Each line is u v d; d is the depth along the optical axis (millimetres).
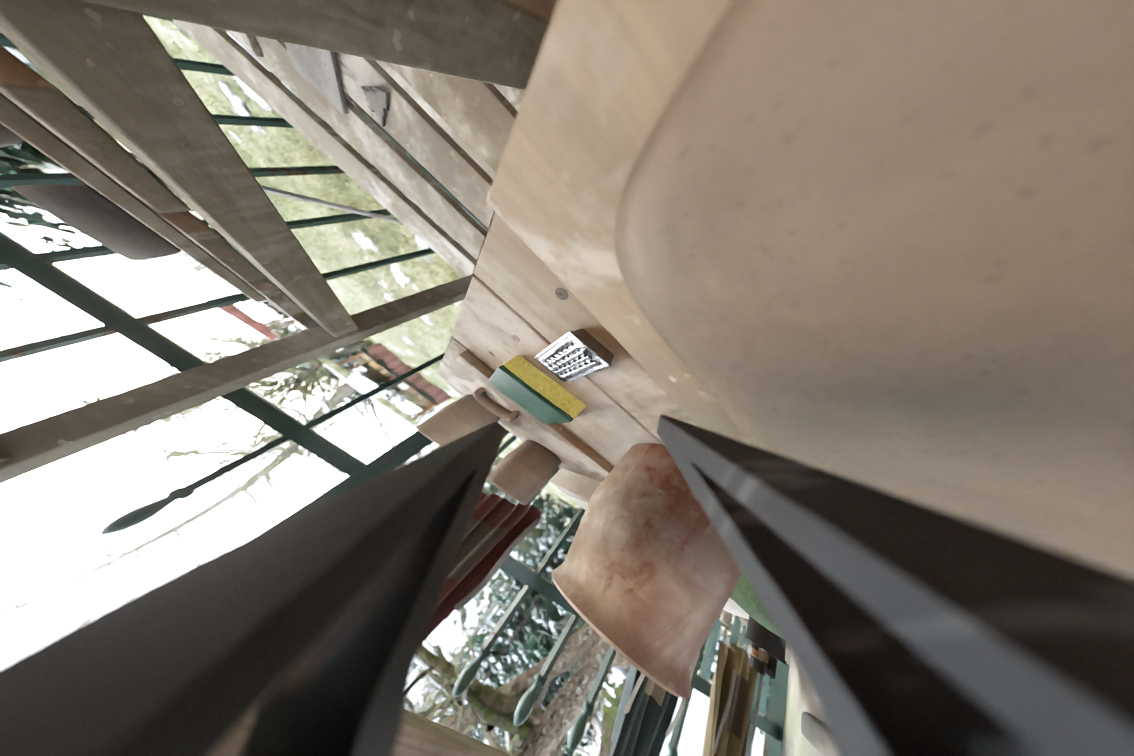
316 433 477
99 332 388
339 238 2171
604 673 590
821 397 65
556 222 76
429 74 269
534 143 62
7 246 370
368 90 319
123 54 90
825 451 78
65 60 85
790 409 73
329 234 2229
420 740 318
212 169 130
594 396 176
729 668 528
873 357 52
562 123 56
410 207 463
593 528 140
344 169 484
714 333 68
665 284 65
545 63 50
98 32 84
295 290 238
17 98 100
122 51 89
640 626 103
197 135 117
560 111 55
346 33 112
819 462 83
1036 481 53
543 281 114
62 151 131
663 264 61
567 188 66
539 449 363
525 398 198
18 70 99
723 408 93
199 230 177
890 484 74
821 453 79
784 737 221
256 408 444
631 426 180
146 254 230
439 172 363
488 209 366
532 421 291
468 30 135
